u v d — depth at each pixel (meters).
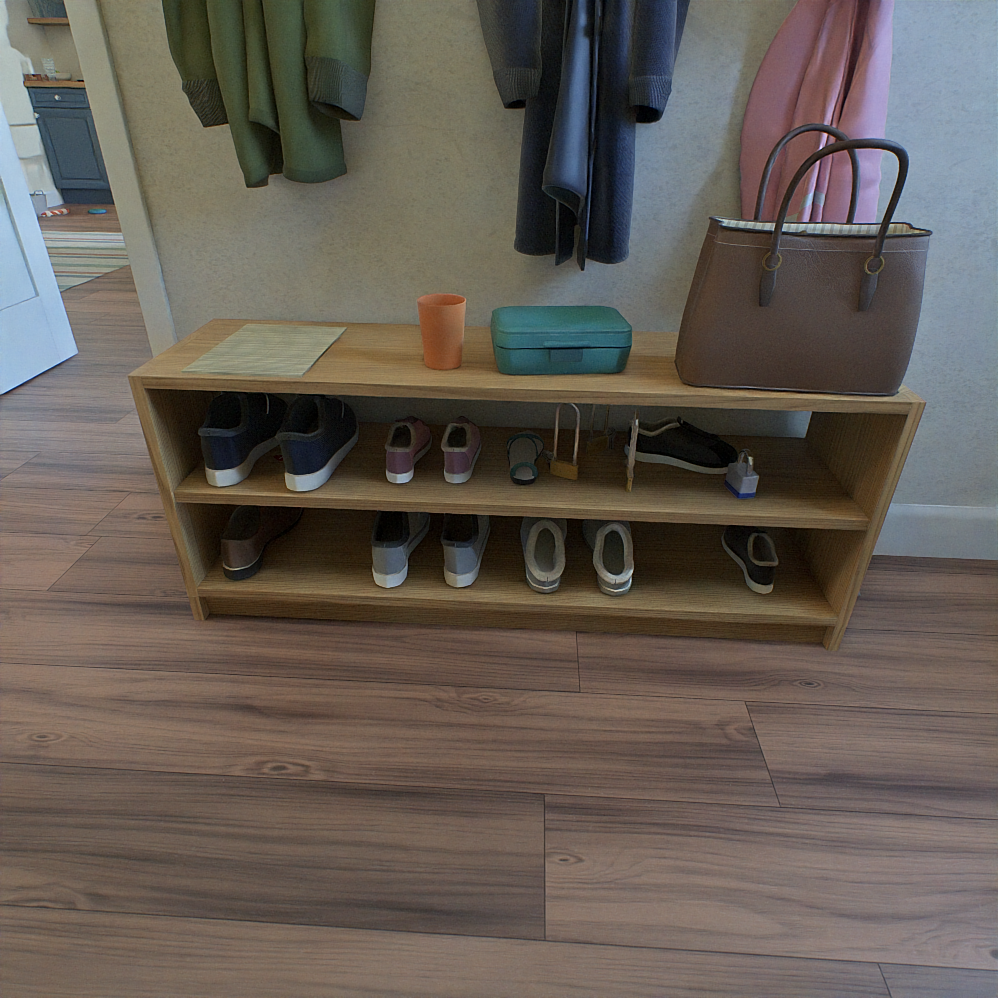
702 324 0.952
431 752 0.999
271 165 1.064
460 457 1.121
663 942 0.777
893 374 0.952
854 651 1.198
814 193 1.063
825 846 0.881
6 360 2.159
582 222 1.079
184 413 1.139
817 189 1.052
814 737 1.033
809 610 1.176
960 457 1.350
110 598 1.294
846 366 0.952
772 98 1.038
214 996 0.724
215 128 1.126
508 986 0.736
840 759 0.999
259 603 1.241
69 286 3.388
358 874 0.840
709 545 1.346
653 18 0.917
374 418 1.377
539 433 1.326
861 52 0.969
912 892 0.831
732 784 0.959
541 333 0.994
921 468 1.367
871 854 0.872
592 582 1.236
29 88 5.501
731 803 0.933
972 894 0.830
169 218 1.202
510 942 0.775
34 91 5.512
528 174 1.063
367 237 1.200
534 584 1.205
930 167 1.098
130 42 1.071
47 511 1.561
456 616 1.231
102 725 1.033
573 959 0.760
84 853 0.858
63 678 1.115
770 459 1.243
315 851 0.865
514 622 1.231
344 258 1.221
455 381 1.003
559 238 1.067
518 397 0.989
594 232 1.127
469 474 1.155
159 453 1.070
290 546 1.322
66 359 2.461
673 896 0.822
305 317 1.279
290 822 0.899
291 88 0.979
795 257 0.901
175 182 1.172
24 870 0.838
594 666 1.157
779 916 0.804
